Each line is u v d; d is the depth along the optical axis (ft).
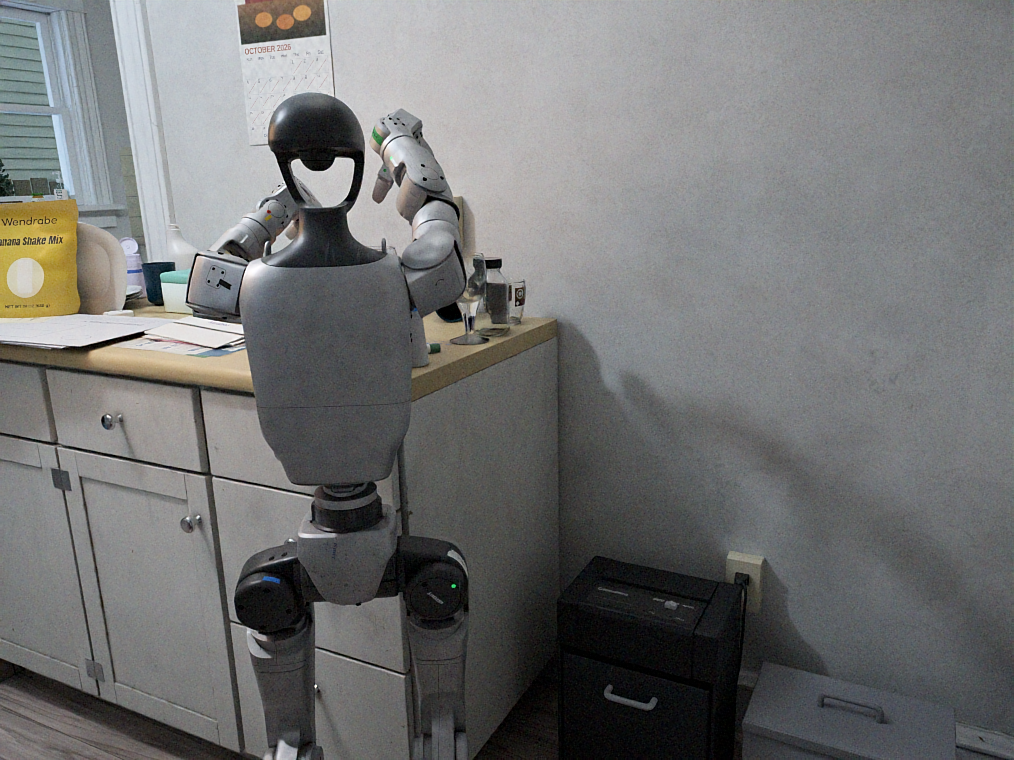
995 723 5.079
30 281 5.814
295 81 6.295
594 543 6.092
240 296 3.213
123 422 5.043
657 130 5.132
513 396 5.237
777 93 4.765
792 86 4.720
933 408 4.795
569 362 5.816
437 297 3.371
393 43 5.839
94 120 13.980
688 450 5.564
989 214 4.433
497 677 5.446
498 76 5.533
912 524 5.010
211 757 5.790
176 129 6.999
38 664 6.222
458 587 3.662
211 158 6.898
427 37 5.705
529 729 5.992
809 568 5.377
